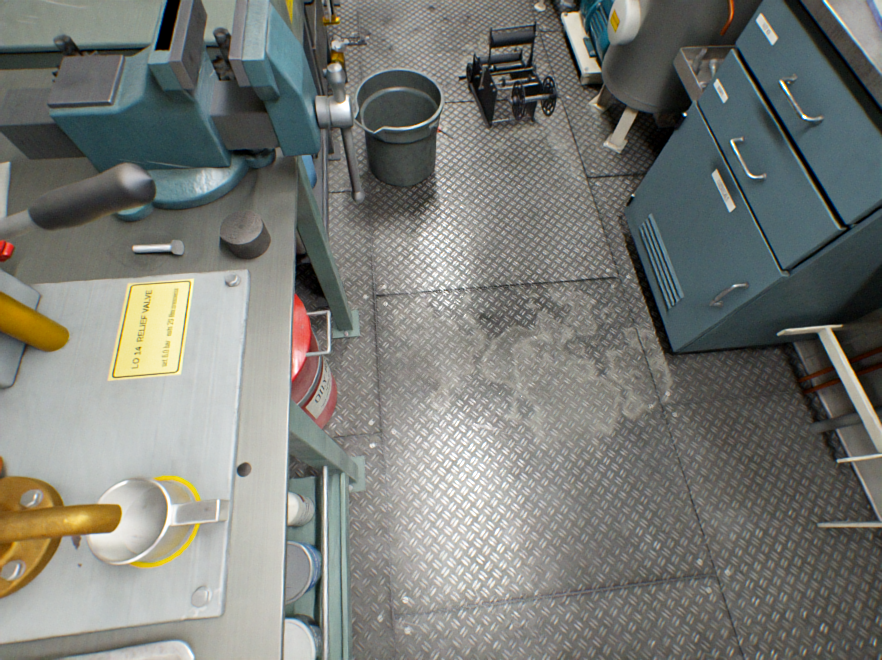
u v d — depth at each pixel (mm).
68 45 591
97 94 479
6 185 574
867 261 950
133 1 727
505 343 1491
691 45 1441
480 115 1947
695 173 1228
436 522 1251
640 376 1458
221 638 382
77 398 452
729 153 1100
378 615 1153
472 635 1142
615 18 1535
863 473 1320
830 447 1380
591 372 1458
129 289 506
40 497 397
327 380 1213
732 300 1130
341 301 1297
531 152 1864
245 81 449
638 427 1386
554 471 1321
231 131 537
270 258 545
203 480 423
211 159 551
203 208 573
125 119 489
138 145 521
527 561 1218
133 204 293
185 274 517
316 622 941
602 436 1370
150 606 379
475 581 1193
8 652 372
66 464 425
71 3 719
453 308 1540
